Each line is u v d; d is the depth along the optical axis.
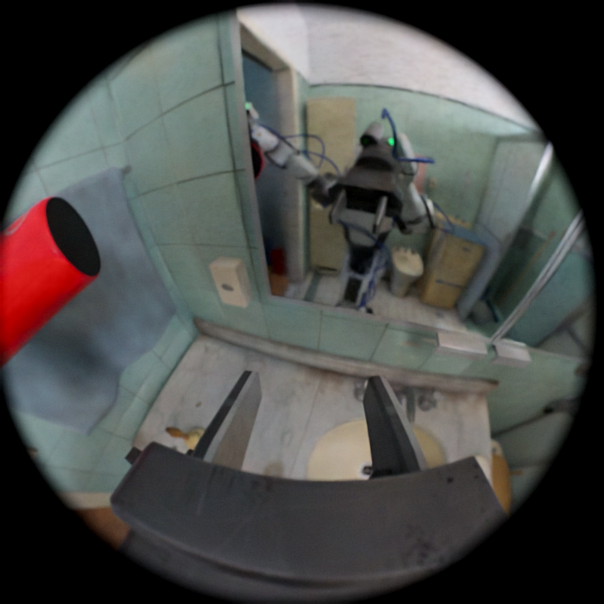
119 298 0.308
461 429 0.371
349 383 0.538
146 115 0.192
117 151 0.239
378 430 0.066
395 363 0.480
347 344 0.486
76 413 0.202
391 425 0.058
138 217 0.372
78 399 0.209
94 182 0.191
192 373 0.576
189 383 0.550
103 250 0.255
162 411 0.473
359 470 0.464
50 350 0.164
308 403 0.504
